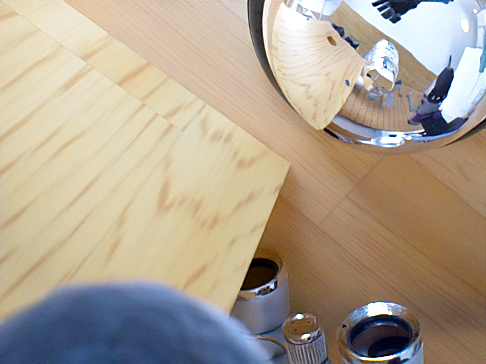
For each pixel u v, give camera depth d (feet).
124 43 0.984
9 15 0.886
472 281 0.973
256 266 0.997
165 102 0.926
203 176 0.847
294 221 0.999
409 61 0.723
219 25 0.955
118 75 0.915
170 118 0.903
